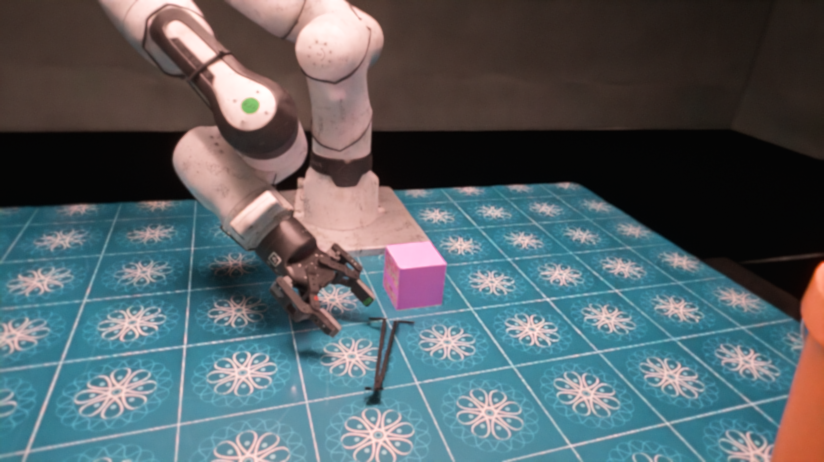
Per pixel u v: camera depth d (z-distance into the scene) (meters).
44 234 0.956
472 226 1.144
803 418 0.455
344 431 0.609
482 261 1.005
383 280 0.894
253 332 0.756
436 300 0.853
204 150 0.730
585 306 0.894
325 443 0.592
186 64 0.686
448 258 1.004
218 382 0.662
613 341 0.811
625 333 0.833
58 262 0.877
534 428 0.639
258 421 0.612
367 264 0.958
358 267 0.791
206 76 0.676
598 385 0.718
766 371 0.778
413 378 0.699
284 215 0.744
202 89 0.677
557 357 0.764
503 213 1.222
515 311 0.862
